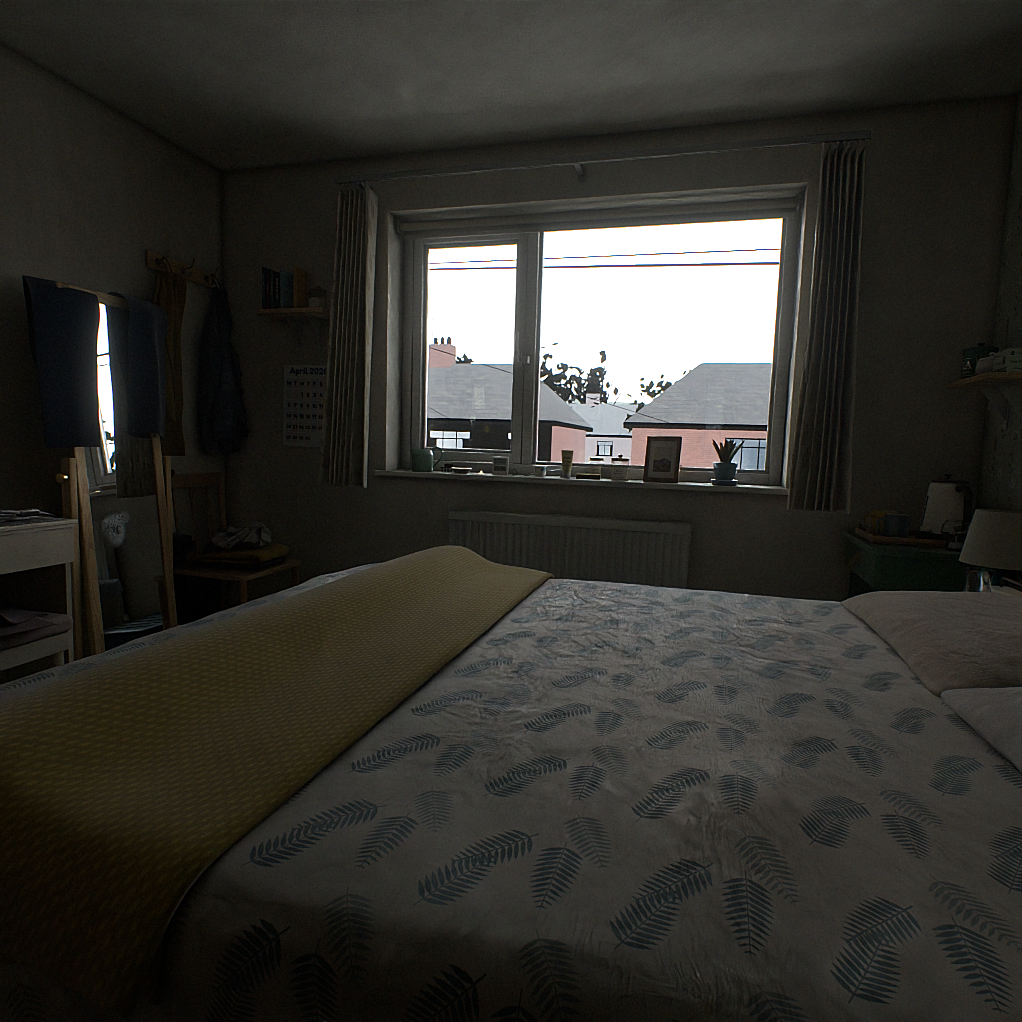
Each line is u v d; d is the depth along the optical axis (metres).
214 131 2.859
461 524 3.003
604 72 2.314
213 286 3.264
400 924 0.553
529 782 0.794
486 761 0.840
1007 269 2.374
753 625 1.531
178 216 3.045
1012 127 2.388
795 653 1.327
